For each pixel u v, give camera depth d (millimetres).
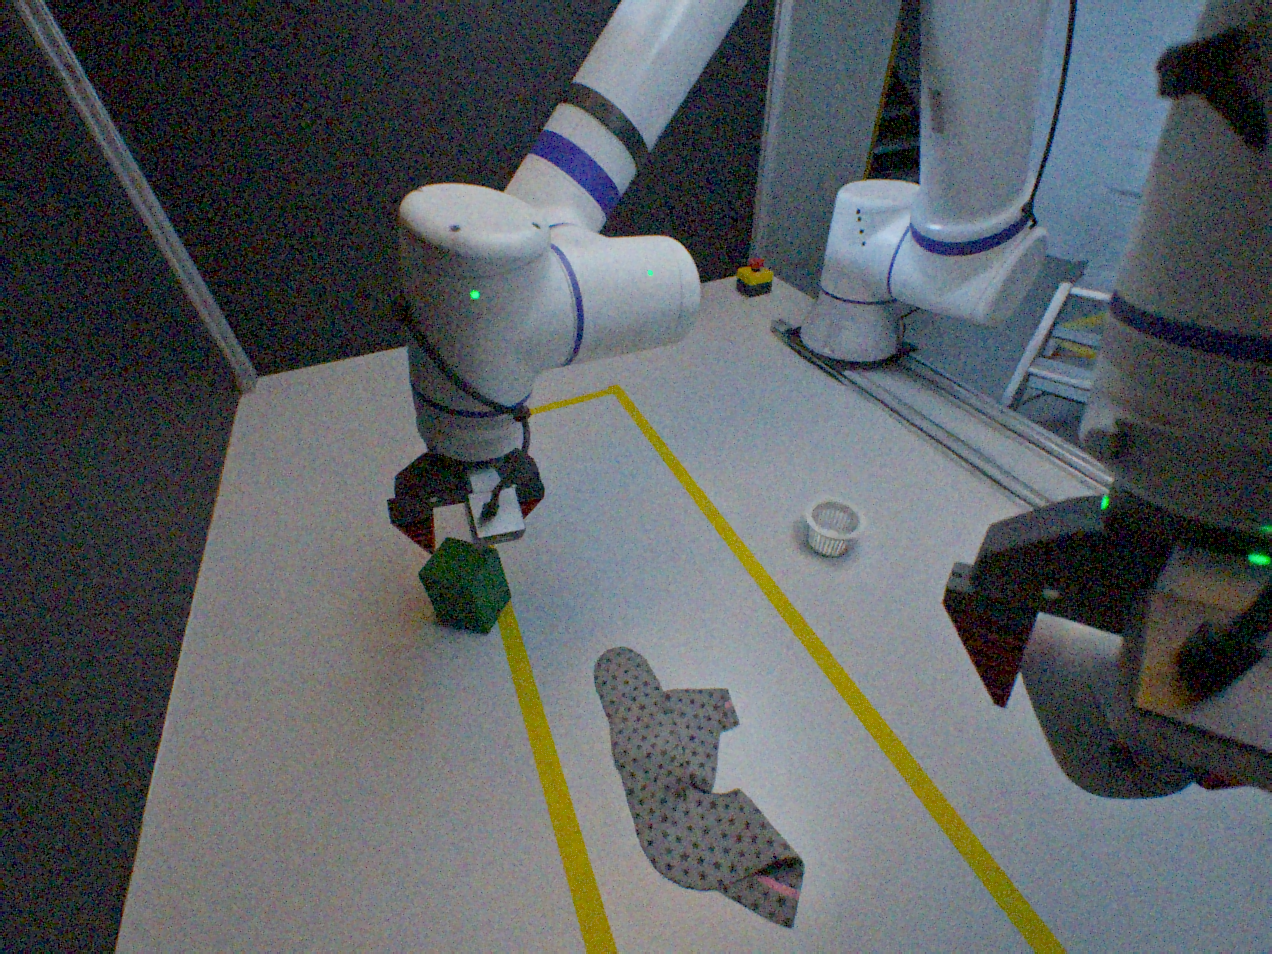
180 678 643
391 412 1056
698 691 595
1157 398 169
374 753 570
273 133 951
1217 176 140
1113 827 496
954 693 595
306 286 1112
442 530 811
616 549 770
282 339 1153
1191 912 449
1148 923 445
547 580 733
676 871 481
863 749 555
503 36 996
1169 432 166
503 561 761
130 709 558
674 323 483
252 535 818
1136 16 3010
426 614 699
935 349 2836
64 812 451
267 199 1003
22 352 564
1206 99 135
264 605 719
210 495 867
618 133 510
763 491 849
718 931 451
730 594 705
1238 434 154
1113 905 454
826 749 556
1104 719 274
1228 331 147
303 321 1148
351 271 1127
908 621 665
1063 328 1852
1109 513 218
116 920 468
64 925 422
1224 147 138
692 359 1169
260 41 878
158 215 934
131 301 812
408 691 620
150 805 540
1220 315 147
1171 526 192
